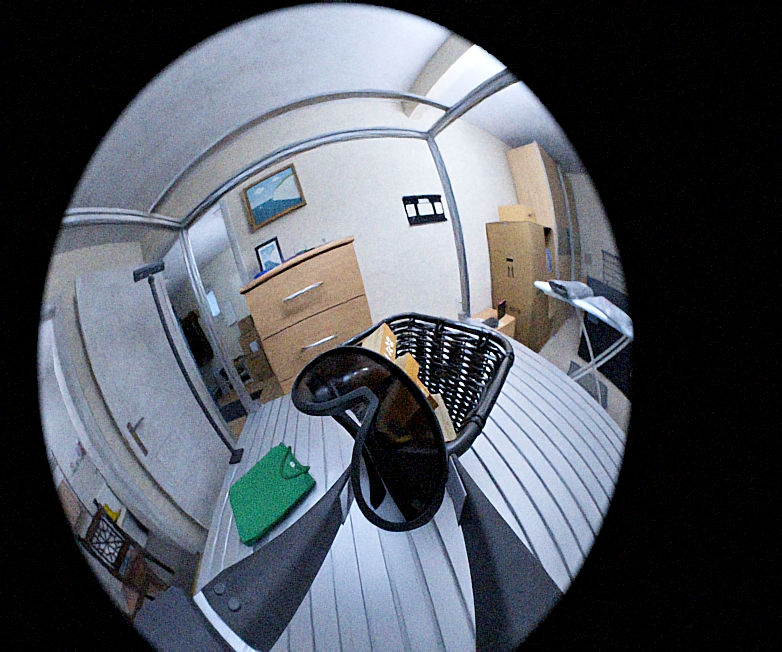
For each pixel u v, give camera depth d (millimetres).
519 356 394
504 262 947
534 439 197
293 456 490
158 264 303
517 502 145
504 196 835
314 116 632
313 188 894
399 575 176
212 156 611
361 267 1136
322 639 101
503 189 799
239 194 825
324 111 615
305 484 384
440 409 333
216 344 664
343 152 794
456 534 186
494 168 709
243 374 3558
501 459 240
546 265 649
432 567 162
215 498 1014
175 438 853
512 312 1037
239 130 225
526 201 676
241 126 214
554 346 856
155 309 858
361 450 91
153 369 785
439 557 170
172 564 516
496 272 1098
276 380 2924
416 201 959
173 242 852
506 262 922
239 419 2302
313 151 774
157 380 810
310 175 852
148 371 731
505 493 177
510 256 847
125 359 524
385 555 223
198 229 1399
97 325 274
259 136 648
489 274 1200
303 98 201
